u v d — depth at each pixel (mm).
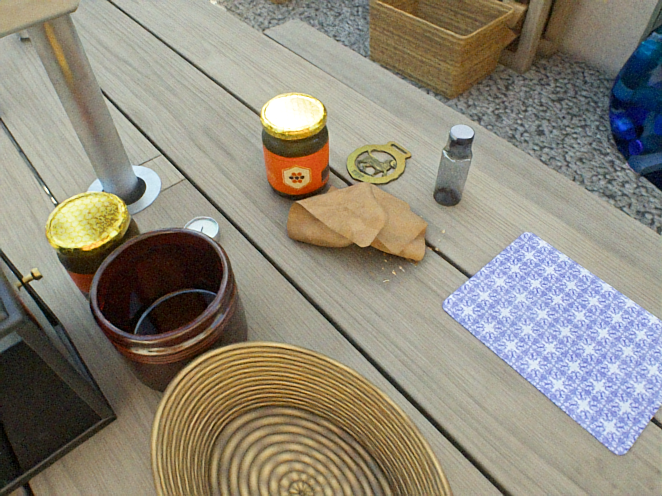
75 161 656
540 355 466
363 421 396
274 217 586
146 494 394
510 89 2052
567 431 421
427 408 437
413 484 360
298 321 495
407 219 548
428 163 644
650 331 480
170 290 508
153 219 587
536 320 491
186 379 382
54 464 409
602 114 1938
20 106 741
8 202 610
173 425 369
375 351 474
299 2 2588
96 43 860
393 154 651
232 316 423
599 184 1684
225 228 576
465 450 415
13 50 852
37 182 633
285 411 432
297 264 541
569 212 992
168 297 507
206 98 744
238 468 402
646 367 456
